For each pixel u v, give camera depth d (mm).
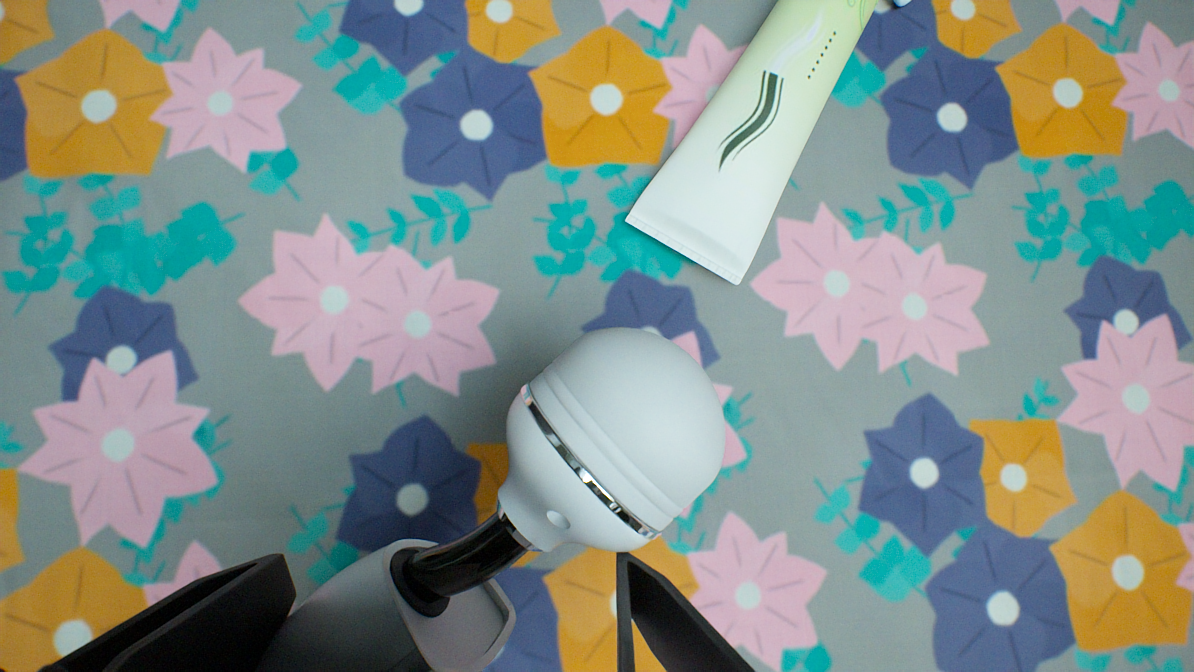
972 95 247
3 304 217
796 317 233
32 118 225
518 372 225
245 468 216
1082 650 226
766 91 210
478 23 239
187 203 225
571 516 108
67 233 221
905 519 227
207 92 230
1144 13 255
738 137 212
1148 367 239
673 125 239
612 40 241
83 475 213
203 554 212
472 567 124
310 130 230
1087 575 229
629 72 240
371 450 219
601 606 218
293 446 218
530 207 232
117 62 229
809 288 235
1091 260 242
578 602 218
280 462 217
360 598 111
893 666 221
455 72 236
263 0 235
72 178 223
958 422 232
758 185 214
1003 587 227
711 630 96
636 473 107
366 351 223
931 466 230
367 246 227
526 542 121
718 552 222
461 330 225
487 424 222
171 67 230
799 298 234
